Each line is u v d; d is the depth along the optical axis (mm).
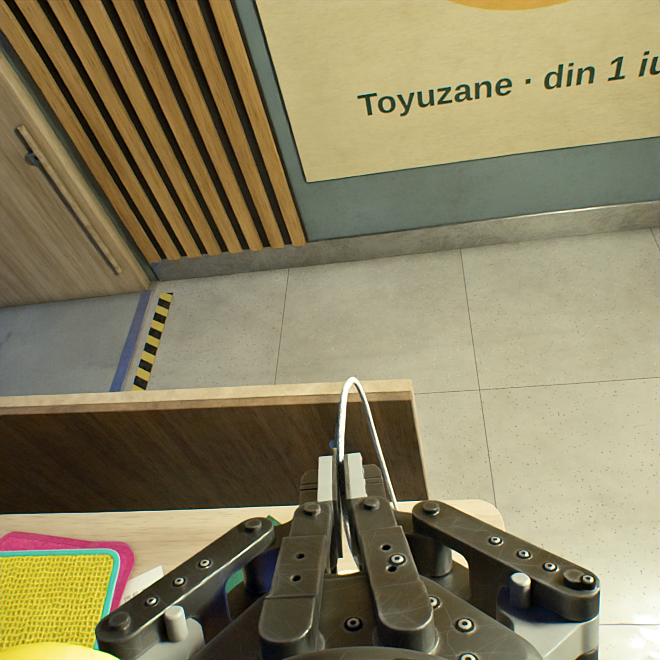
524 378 1566
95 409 734
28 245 1905
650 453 1376
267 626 123
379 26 1343
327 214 1819
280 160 1657
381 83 1457
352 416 696
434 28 1342
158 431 765
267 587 173
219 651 128
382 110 1517
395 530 157
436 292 1814
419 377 1631
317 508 179
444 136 1573
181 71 1434
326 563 157
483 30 1341
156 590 149
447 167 1665
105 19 1334
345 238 1889
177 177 1698
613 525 1292
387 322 1777
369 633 129
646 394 1470
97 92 1502
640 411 1446
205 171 1680
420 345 1699
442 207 1782
